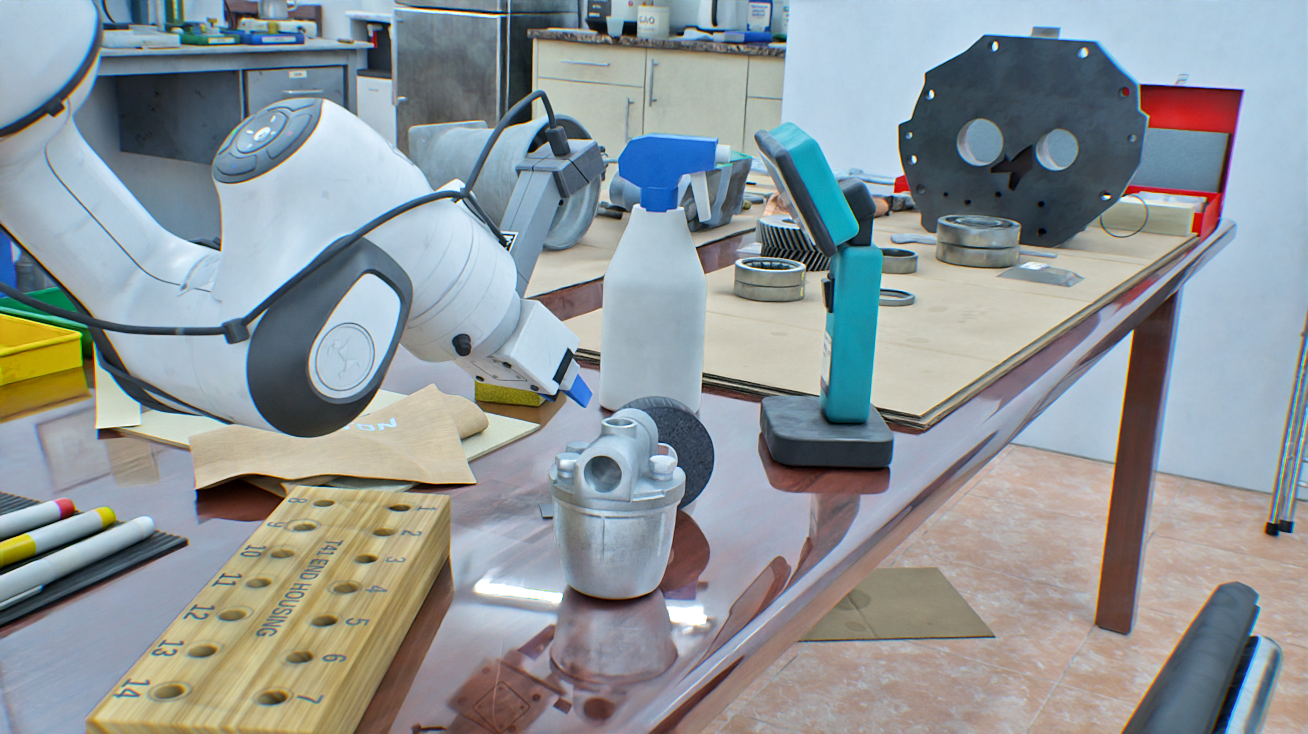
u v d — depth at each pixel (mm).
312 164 769
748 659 880
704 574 970
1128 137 2034
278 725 683
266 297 765
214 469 1107
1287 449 3144
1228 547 3088
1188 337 3428
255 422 789
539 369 920
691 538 1030
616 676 828
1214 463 3461
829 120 3742
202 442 1121
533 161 958
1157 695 759
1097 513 3241
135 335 821
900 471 1187
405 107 5766
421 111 5732
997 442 1329
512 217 943
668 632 885
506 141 1950
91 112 4292
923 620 2657
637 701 802
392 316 800
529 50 5671
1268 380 3365
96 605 894
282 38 4094
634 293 1271
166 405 851
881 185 2754
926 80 2163
